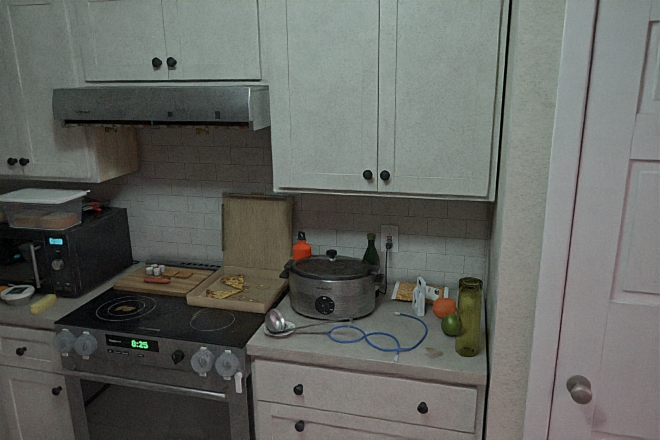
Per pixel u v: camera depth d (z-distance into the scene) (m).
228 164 2.310
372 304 1.971
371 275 1.932
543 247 1.399
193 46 1.883
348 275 1.892
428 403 1.683
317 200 2.247
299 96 1.831
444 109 1.717
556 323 1.444
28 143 2.173
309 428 1.840
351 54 1.748
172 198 2.430
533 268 1.436
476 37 1.636
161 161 2.393
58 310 2.067
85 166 2.130
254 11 1.785
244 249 2.351
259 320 1.958
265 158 2.258
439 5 1.639
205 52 1.878
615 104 1.279
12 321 2.051
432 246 2.169
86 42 1.981
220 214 2.387
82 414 2.063
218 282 2.304
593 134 1.310
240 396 1.838
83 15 1.954
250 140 2.253
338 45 1.751
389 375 1.712
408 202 2.146
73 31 2.005
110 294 2.206
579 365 1.475
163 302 2.122
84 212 2.357
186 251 2.487
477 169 1.733
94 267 2.238
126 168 2.336
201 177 2.362
